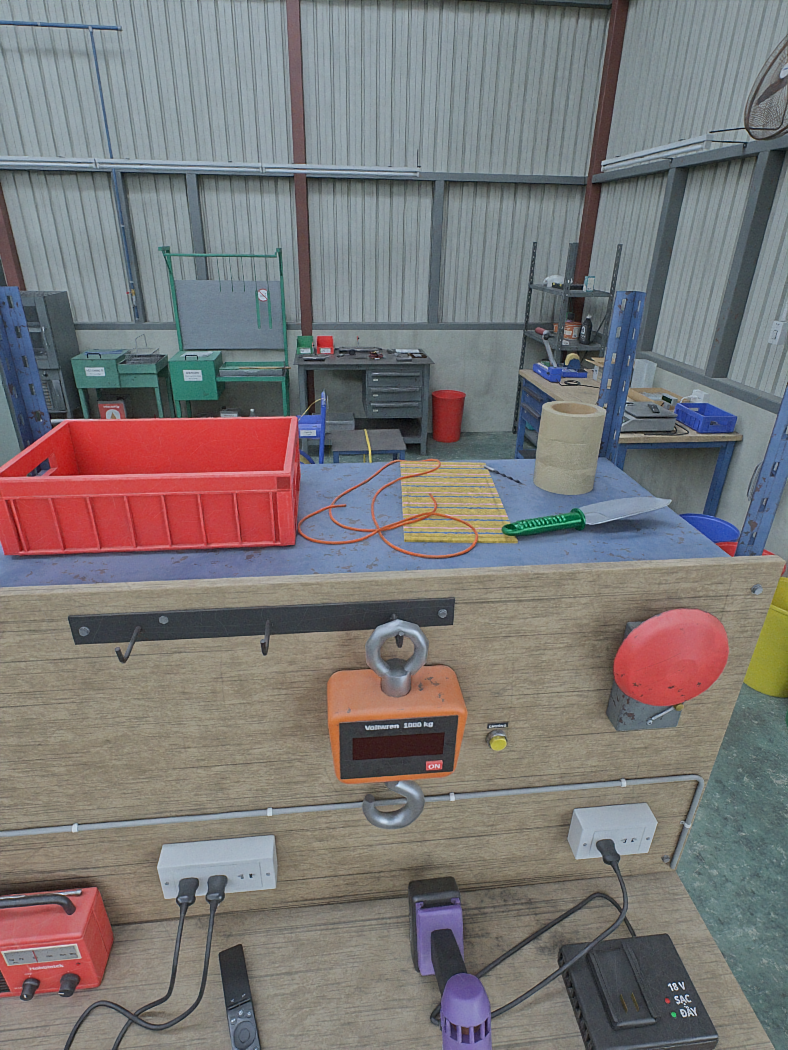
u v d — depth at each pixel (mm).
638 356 4396
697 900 1806
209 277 5294
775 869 1898
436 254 5318
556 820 922
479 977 860
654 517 976
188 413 5572
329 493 1044
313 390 5732
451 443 5741
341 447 3457
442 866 941
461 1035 661
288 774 816
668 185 3949
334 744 690
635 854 982
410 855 921
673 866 994
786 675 2552
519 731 828
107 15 4439
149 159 4861
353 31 4642
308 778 824
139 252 5148
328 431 5394
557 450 1030
